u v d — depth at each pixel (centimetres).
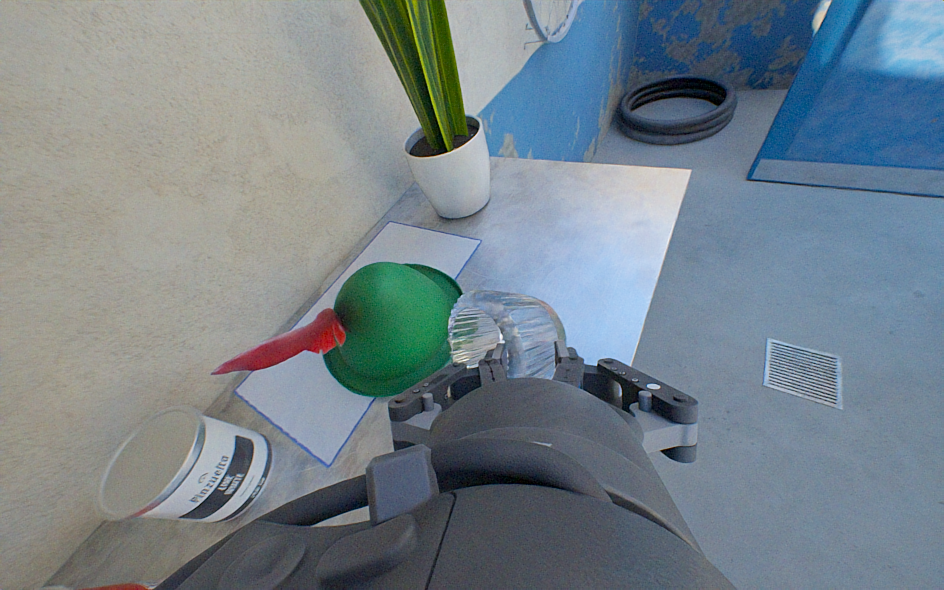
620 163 197.7
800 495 90.6
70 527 40.7
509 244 54.8
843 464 92.3
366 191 65.1
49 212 32.8
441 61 48.1
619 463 6.5
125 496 30.6
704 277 138.1
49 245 33.4
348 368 46.7
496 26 86.4
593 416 8.1
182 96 38.7
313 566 5.0
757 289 129.3
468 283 51.7
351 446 40.2
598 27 151.9
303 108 50.7
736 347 118.1
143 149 37.2
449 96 51.7
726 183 167.0
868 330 111.1
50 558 39.9
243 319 51.6
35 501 37.5
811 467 93.6
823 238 135.5
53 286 34.3
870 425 96.0
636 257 46.8
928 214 130.7
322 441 41.4
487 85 90.1
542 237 53.9
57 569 40.7
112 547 39.8
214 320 48.2
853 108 126.1
